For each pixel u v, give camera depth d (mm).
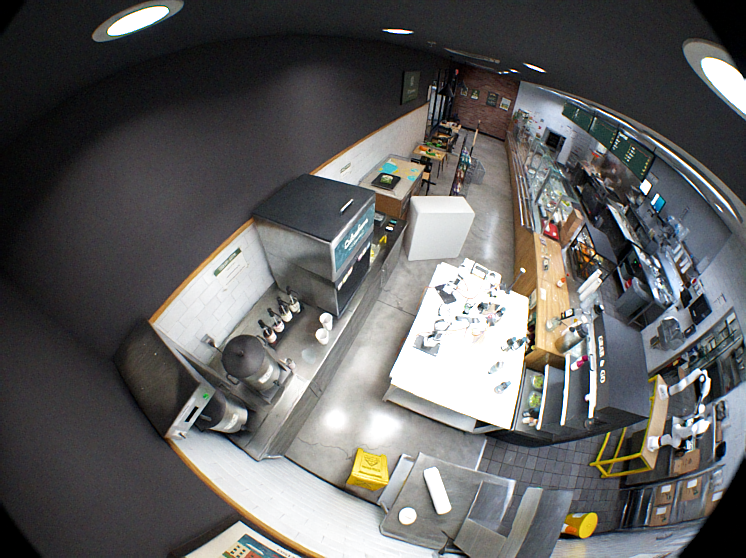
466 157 3111
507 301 2052
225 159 1136
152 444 516
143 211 804
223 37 645
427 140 4273
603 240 1959
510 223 4193
